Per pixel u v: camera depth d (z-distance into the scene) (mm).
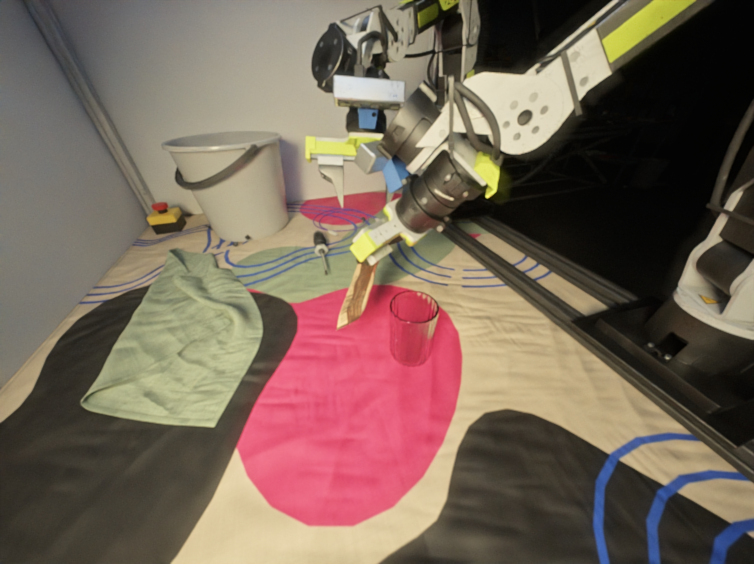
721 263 273
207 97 736
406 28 373
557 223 2755
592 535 234
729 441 260
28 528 247
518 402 334
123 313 491
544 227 2684
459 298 502
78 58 625
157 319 466
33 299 435
